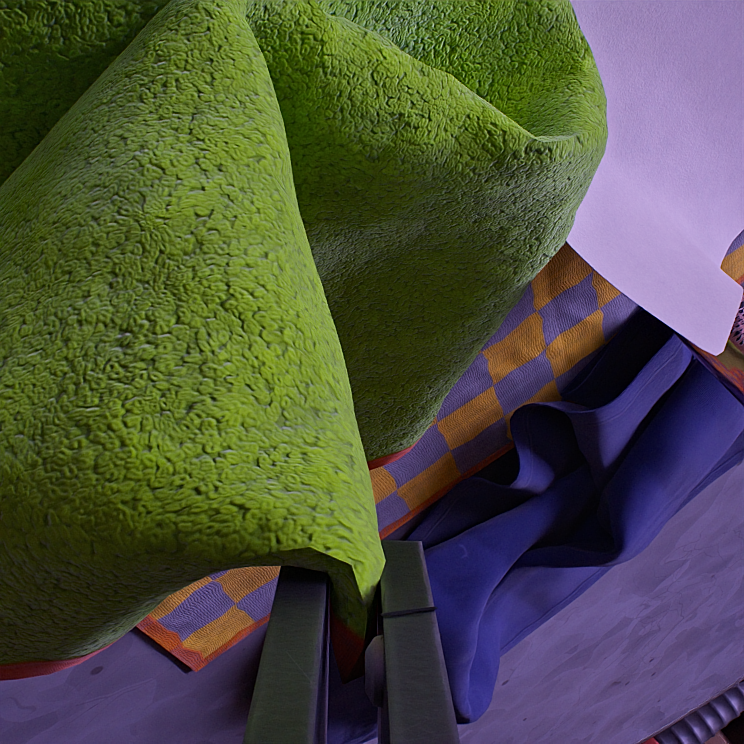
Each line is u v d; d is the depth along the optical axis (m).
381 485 0.315
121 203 0.138
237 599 0.314
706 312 0.247
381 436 0.278
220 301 0.128
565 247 0.285
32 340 0.129
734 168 0.295
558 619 0.463
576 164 0.208
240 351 0.125
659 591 0.507
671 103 0.265
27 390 0.124
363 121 0.187
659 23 0.245
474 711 0.380
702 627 0.582
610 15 0.235
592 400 0.343
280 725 0.080
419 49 0.207
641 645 0.547
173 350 0.124
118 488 0.114
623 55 0.245
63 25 0.162
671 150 0.273
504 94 0.219
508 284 0.236
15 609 0.126
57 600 0.123
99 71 0.171
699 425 0.339
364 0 0.189
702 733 3.506
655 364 0.311
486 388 0.309
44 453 0.118
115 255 0.133
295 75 0.179
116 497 0.114
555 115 0.213
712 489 0.457
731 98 0.277
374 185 0.198
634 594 0.492
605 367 0.330
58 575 0.119
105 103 0.149
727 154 0.290
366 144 0.190
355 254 0.219
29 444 0.119
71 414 0.120
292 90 0.181
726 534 0.504
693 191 0.286
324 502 0.113
